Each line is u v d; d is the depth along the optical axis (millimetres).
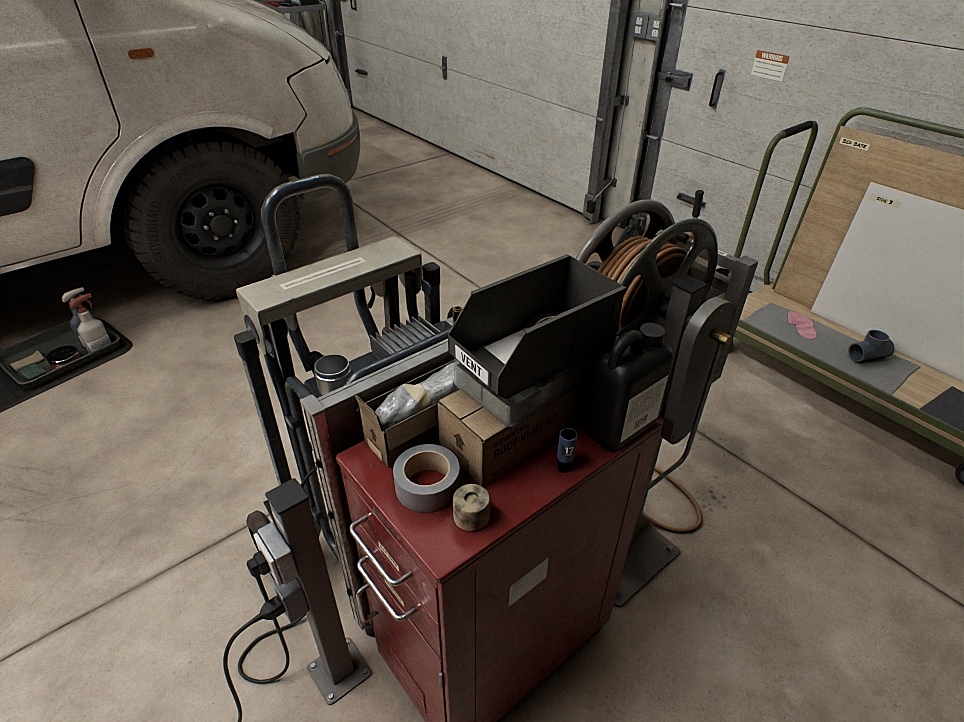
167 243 2669
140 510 2002
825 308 2603
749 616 1738
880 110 2266
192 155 2556
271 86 2615
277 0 5376
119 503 2023
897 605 1770
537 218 3794
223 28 2381
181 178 2570
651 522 1977
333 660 1502
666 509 2033
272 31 2541
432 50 4359
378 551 1158
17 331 2780
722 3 2661
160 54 2287
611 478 1169
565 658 1578
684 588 1804
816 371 2359
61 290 3061
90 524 1956
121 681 1575
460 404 1055
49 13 2040
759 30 2586
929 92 2214
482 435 997
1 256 2315
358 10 4897
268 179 2812
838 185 2433
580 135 3588
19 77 2061
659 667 1621
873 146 2298
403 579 1022
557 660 1540
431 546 967
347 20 5083
